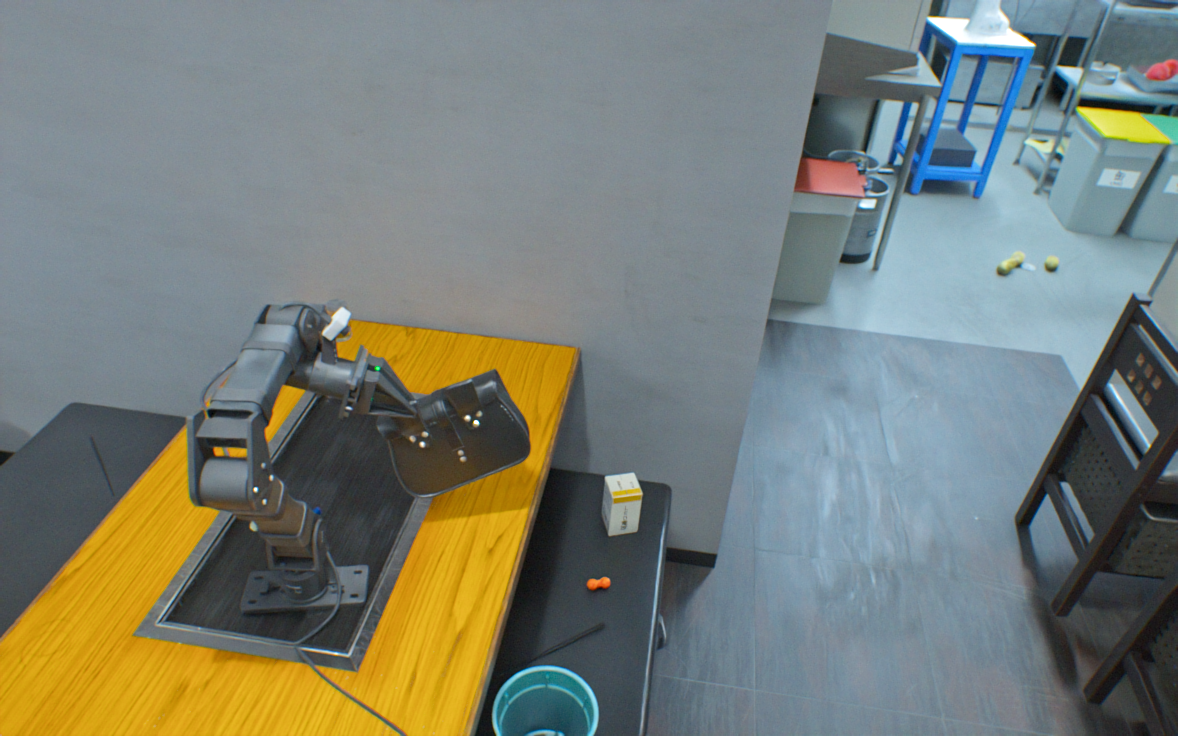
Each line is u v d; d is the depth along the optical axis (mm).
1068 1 5199
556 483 1877
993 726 1908
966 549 2351
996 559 2326
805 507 2452
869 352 3140
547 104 1527
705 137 1523
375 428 1608
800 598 2178
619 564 1695
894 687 1977
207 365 2053
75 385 2164
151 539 1337
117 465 1841
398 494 1469
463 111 1558
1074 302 3545
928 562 2303
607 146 1561
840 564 2280
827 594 2194
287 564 1232
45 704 1100
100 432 1926
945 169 4313
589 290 1762
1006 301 3518
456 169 1633
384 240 1757
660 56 1446
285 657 1174
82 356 2095
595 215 1652
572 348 1841
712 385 1870
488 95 1532
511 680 1291
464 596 1281
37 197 1815
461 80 1522
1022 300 3533
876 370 3046
